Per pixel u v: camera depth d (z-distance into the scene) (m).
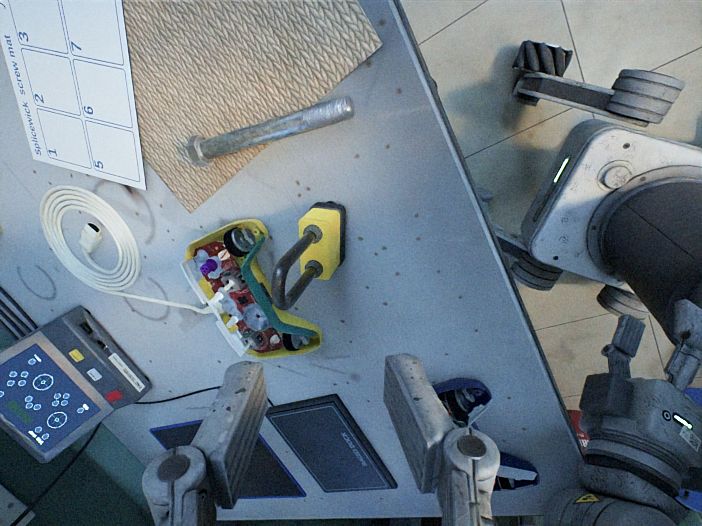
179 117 0.309
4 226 0.447
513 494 0.424
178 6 0.267
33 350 0.457
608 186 0.545
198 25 0.269
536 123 0.881
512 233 0.766
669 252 0.411
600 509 0.268
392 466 0.462
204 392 0.498
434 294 0.327
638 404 0.298
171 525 0.080
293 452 0.494
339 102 0.256
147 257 0.404
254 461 0.543
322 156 0.295
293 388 0.442
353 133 0.280
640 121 0.555
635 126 0.831
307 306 0.375
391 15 0.238
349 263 0.336
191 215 0.360
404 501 0.491
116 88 0.308
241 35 0.265
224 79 0.283
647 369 1.103
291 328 0.358
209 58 0.279
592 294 1.040
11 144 0.380
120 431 0.620
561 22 0.781
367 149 0.283
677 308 0.338
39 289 0.489
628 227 0.503
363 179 0.295
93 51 0.299
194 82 0.291
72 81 0.318
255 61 0.270
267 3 0.250
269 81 0.275
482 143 0.933
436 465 0.104
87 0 0.281
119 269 0.427
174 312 0.436
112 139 0.333
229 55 0.274
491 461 0.094
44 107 0.339
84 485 0.580
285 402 0.460
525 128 0.892
